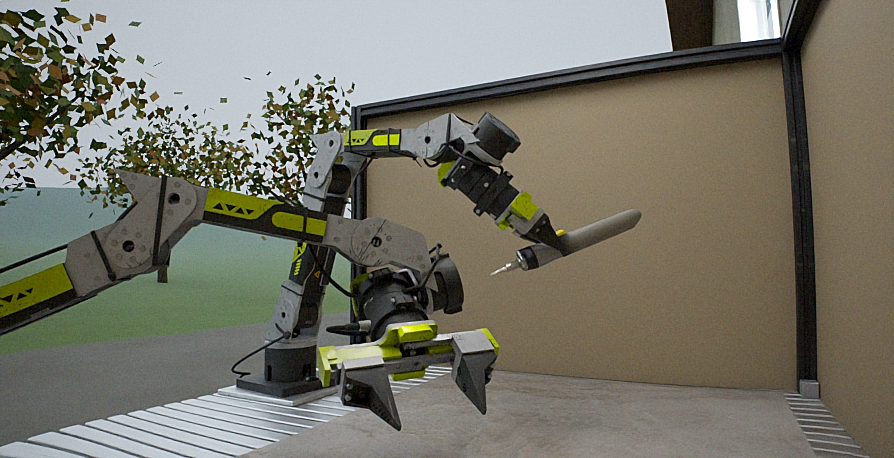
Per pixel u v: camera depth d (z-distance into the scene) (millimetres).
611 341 1070
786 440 654
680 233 1023
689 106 1027
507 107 1199
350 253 582
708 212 1002
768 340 942
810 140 881
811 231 895
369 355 519
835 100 685
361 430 745
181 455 643
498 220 765
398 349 535
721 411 808
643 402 882
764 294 950
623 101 1085
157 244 521
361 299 603
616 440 691
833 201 729
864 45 560
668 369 1018
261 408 864
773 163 954
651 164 1054
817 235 860
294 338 995
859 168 591
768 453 611
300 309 965
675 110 1038
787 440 653
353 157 967
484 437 711
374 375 485
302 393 930
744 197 975
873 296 558
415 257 598
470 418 800
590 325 1090
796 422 727
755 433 690
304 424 777
